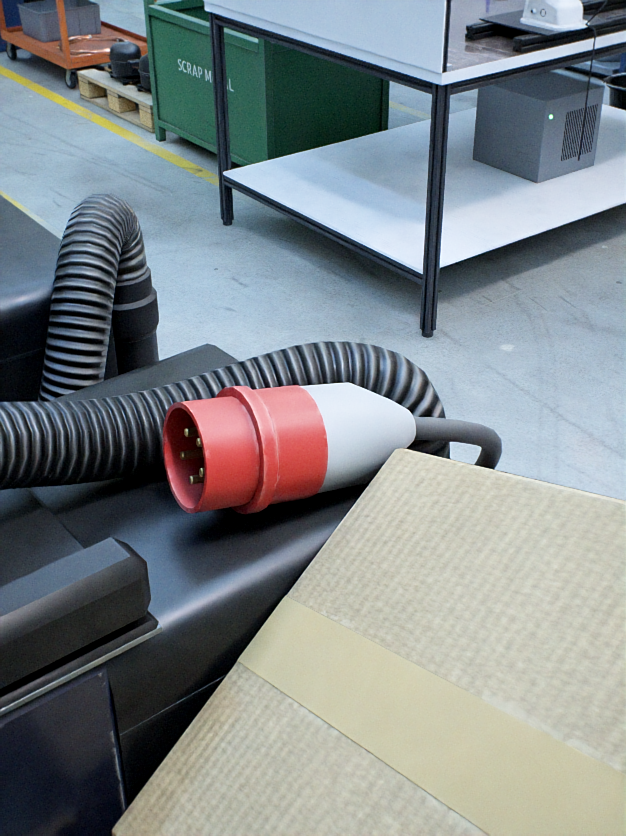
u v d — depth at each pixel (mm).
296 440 560
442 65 3050
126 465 600
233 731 517
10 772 493
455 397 3226
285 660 527
